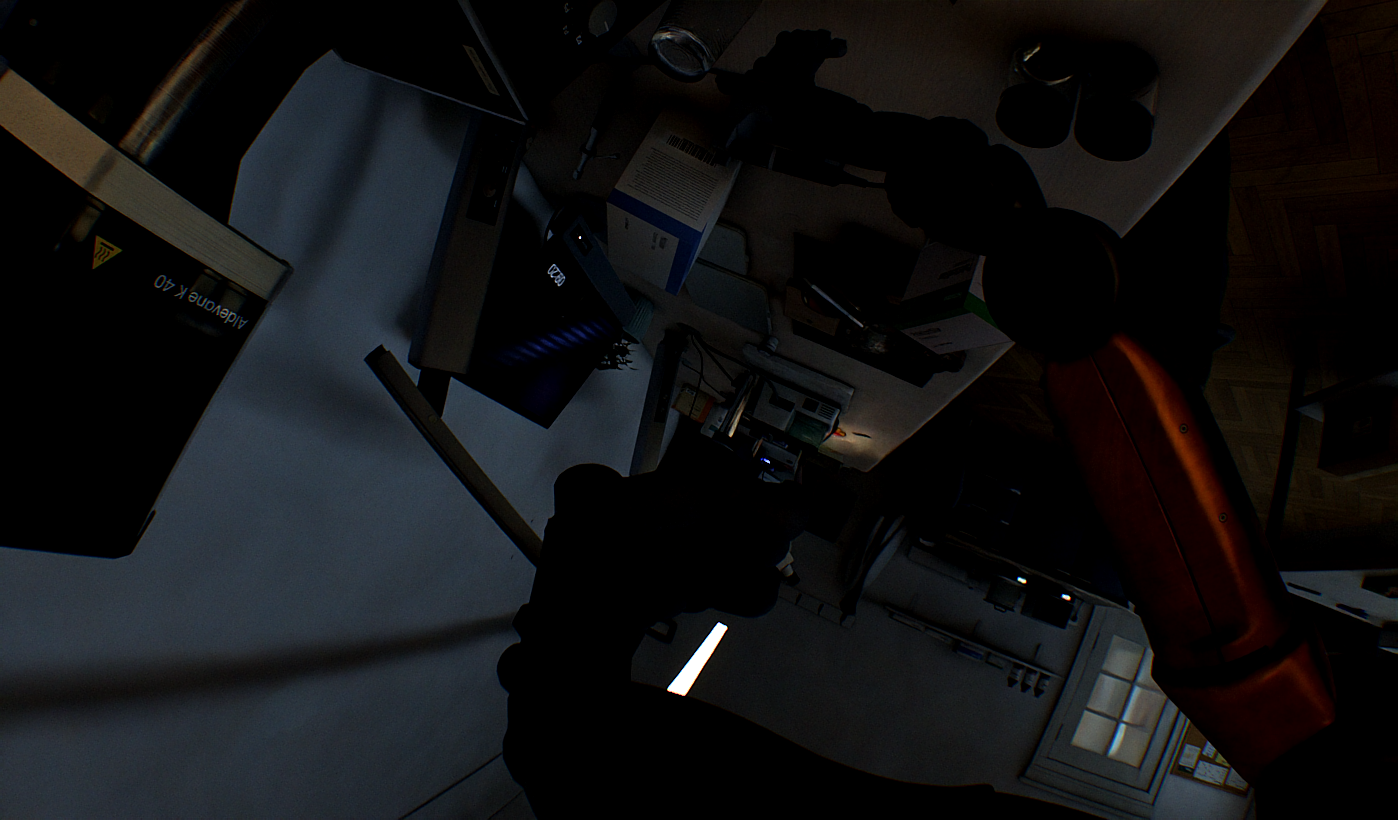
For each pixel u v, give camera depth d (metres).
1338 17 0.962
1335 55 1.028
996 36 0.495
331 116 0.853
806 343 1.483
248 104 0.489
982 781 3.746
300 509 1.058
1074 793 3.538
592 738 0.065
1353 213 1.300
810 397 1.760
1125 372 0.250
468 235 0.766
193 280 0.309
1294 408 1.855
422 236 1.135
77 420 0.261
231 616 0.953
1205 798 3.274
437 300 0.746
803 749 0.065
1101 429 0.256
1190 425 0.232
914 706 4.095
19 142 0.221
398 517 1.371
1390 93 0.995
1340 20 0.963
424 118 1.028
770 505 0.110
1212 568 0.216
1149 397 0.242
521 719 0.070
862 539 4.657
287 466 0.998
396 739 1.740
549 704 0.070
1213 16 0.363
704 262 1.319
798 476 4.997
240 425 0.877
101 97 0.369
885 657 4.294
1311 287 1.607
